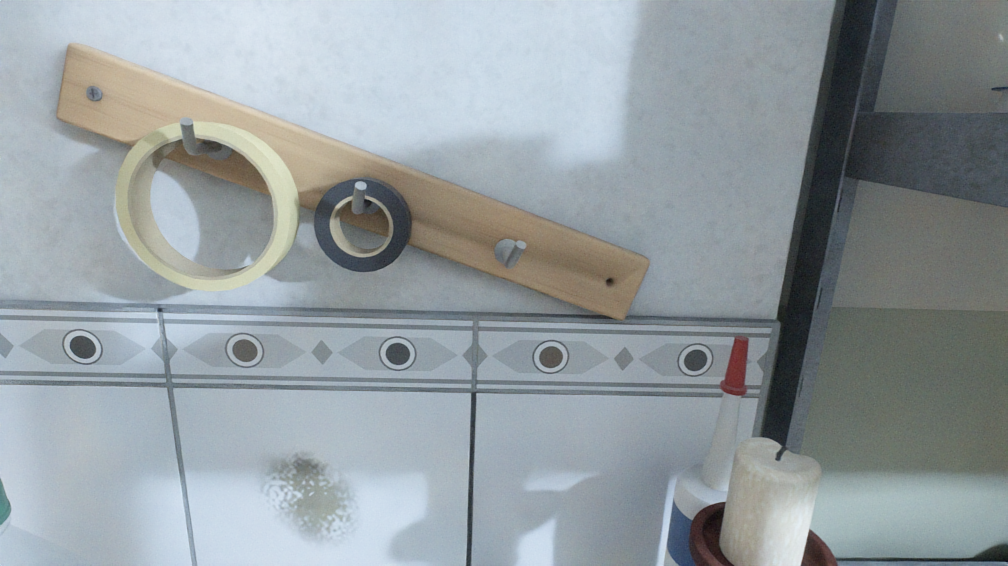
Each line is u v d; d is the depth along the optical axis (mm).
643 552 442
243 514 416
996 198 270
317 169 342
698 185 371
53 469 399
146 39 332
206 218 363
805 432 500
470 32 339
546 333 386
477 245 360
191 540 422
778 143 365
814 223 410
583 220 374
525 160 361
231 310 373
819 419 497
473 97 349
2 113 340
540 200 369
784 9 342
